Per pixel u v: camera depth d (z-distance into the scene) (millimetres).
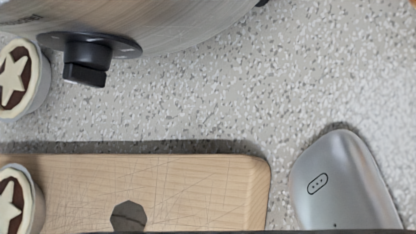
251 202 627
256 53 671
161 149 718
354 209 564
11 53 841
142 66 750
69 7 621
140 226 66
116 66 772
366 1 615
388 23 600
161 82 732
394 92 587
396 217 560
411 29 587
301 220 592
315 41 637
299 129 633
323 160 588
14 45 837
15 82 820
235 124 672
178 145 706
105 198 721
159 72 735
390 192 576
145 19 642
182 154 676
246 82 672
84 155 748
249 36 679
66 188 755
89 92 789
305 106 633
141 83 747
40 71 807
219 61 694
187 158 671
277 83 653
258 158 641
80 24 646
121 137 751
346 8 625
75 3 616
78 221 738
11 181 767
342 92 614
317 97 627
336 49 624
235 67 682
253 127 660
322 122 621
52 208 763
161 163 687
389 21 600
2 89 838
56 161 770
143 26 651
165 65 732
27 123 840
